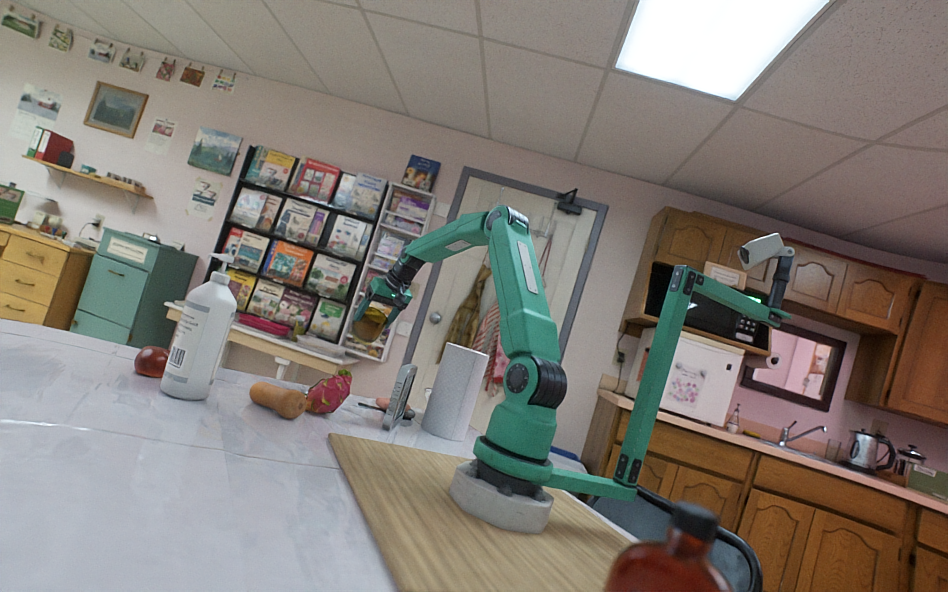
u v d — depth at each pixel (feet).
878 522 8.289
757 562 3.108
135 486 1.825
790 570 8.346
